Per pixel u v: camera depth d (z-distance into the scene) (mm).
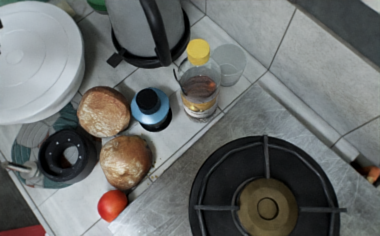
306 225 424
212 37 642
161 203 448
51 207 541
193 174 459
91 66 636
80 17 681
